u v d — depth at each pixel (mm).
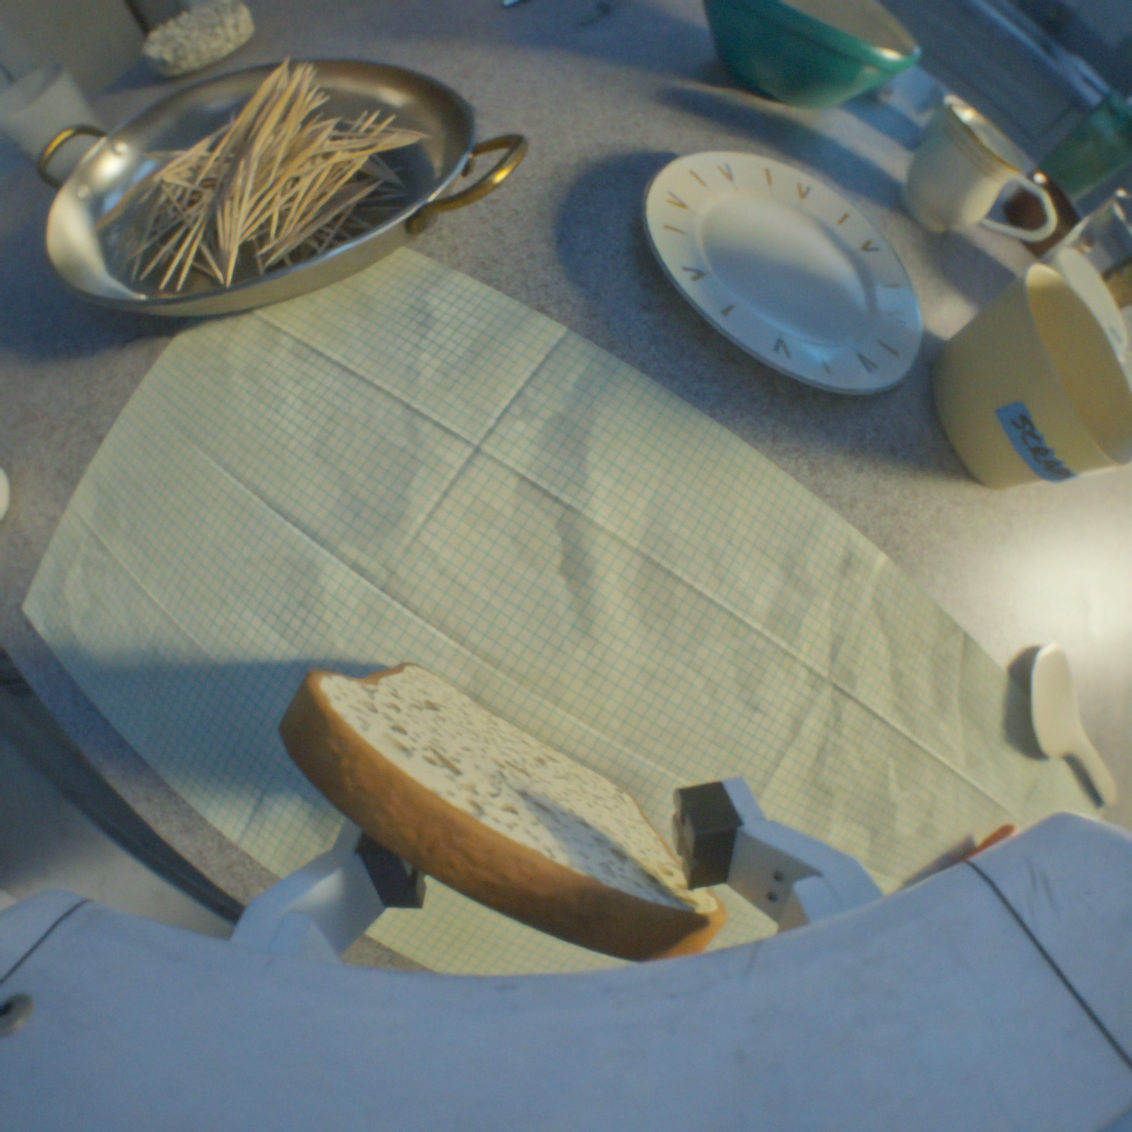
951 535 209
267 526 175
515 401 192
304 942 55
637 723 180
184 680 162
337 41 224
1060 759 202
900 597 200
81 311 176
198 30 188
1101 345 155
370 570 177
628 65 241
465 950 159
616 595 186
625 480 192
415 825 70
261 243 190
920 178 215
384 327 191
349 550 177
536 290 201
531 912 69
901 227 243
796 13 158
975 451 201
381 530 180
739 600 190
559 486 189
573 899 70
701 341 206
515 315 197
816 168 241
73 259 158
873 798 185
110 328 177
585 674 181
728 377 205
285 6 231
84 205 163
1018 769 197
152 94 203
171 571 167
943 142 188
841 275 217
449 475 185
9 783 210
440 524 182
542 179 212
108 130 195
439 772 84
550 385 194
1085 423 176
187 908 223
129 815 260
